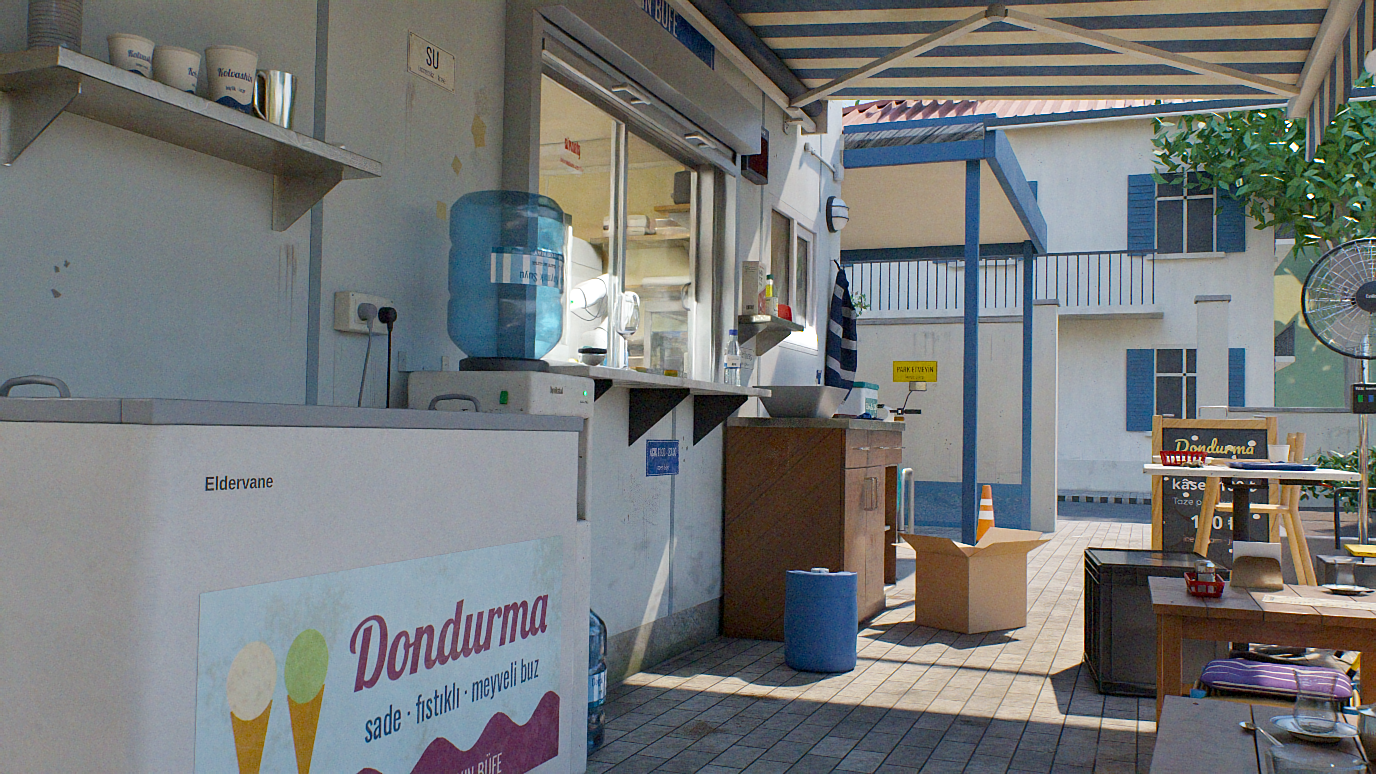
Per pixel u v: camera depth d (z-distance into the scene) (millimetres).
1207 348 9888
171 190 2058
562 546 2213
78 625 1328
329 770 1583
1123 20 4165
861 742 3121
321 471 1565
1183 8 3993
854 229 9026
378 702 1683
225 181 2178
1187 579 2978
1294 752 1463
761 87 5007
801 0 4290
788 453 4624
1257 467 4182
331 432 1584
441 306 2848
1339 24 3804
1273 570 3097
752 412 5107
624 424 3853
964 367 6303
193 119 1886
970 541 6256
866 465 4877
